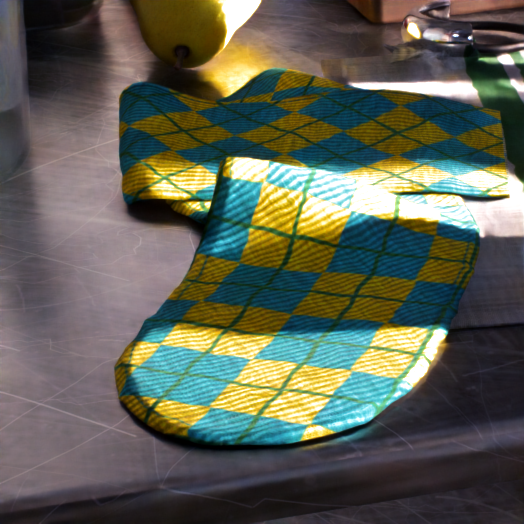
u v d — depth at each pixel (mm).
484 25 652
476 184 480
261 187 441
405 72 606
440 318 399
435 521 320
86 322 419
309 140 516
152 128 526
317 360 383
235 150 513
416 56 608
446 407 364
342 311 407
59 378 390
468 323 401
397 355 382
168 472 345
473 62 609
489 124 530
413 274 424
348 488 350
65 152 549
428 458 351
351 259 433
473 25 652
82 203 502
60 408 376
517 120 544
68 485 343
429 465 352
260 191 441
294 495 348
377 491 352
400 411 363
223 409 364
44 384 388
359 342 390
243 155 508
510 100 565
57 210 498
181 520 345
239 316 409
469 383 374
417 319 399
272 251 440
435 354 386
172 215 487
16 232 483
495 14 681
